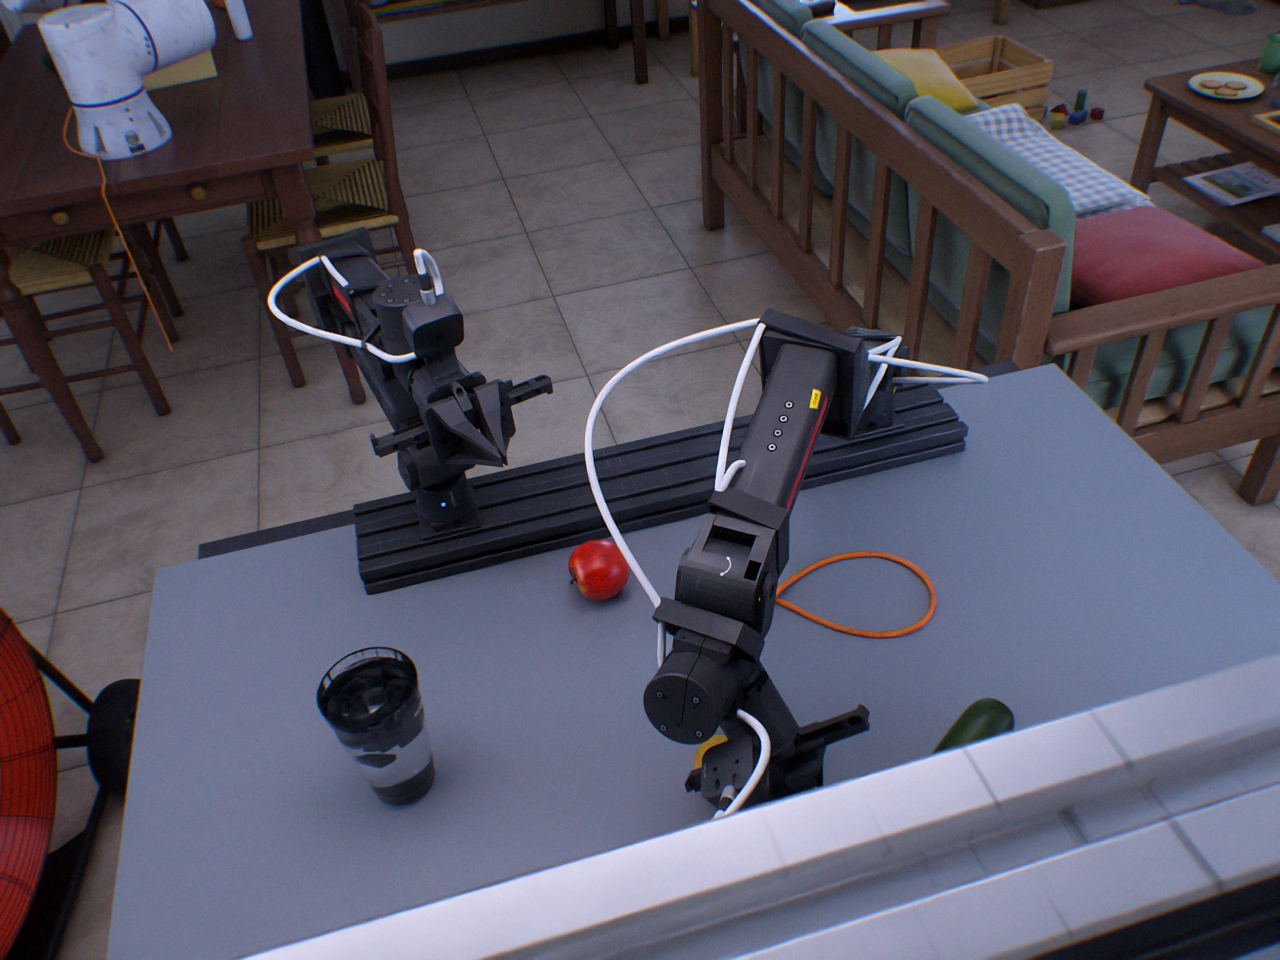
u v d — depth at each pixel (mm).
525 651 1094
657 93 4361
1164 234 2118
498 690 1058
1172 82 3029
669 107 4236
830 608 1113
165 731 1045
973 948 167
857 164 2375
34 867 1681
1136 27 4599
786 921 181
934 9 3124
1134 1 4864
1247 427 2117
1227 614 1072
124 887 918
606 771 977
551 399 2757
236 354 3027
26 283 2498
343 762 1003
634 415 2681
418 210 3666
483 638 1112
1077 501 1213
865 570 1151
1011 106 2757
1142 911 170
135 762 1019
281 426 2744
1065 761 192
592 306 3101
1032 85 3745
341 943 174
